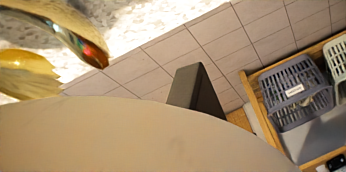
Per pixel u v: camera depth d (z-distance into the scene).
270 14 2.079
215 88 2.617
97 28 0.184
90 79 2.072
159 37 1.951
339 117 2.772
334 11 2.256
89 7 0.182
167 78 2.312
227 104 2.900
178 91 0.071
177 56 2.147
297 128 2.843
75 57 0.210
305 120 2.788
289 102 2.381
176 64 2.213
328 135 2.765
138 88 2.305
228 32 2.103
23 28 0.180
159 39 1.965
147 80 2.261
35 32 0.184
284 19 2.164
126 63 2.052
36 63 0.194
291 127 2.806
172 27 0.215
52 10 0.155
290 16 2.156
